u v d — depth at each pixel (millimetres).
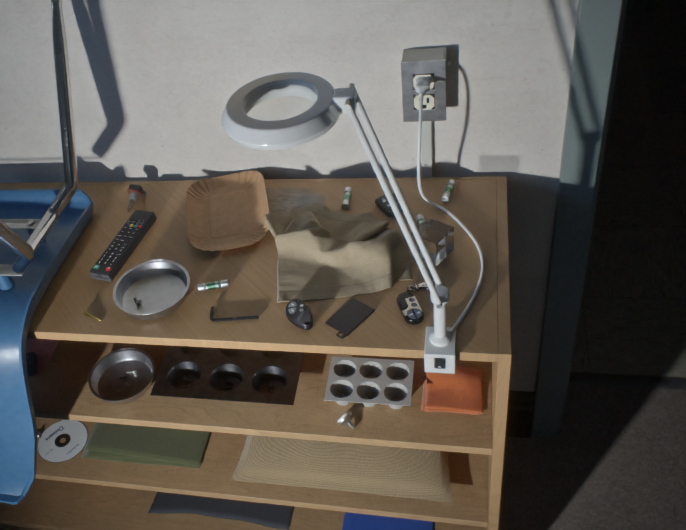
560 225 1510
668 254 2310
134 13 1418
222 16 1383
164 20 1414
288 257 1403
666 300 2189
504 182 1446
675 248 2322
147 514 1904
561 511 1809
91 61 1509
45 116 1627
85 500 1966
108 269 1444
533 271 1618
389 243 1334
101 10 1429
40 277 1405
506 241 1334
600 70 1285
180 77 1489
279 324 1293
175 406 1545
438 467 1565
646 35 3173
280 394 1480
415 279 1309
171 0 1384
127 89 1535
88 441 1820
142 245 1510
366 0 1305
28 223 1507
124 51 1477
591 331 2160
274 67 1429
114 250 1482
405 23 1317
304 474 1610
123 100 1555
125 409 1563
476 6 1271
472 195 1436
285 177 1595
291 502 1619
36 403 1619
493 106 1385
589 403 2000
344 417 1419
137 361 1644
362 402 1429
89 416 1568
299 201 1518
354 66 1392
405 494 1546
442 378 1453
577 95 1323
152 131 1591
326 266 1368
